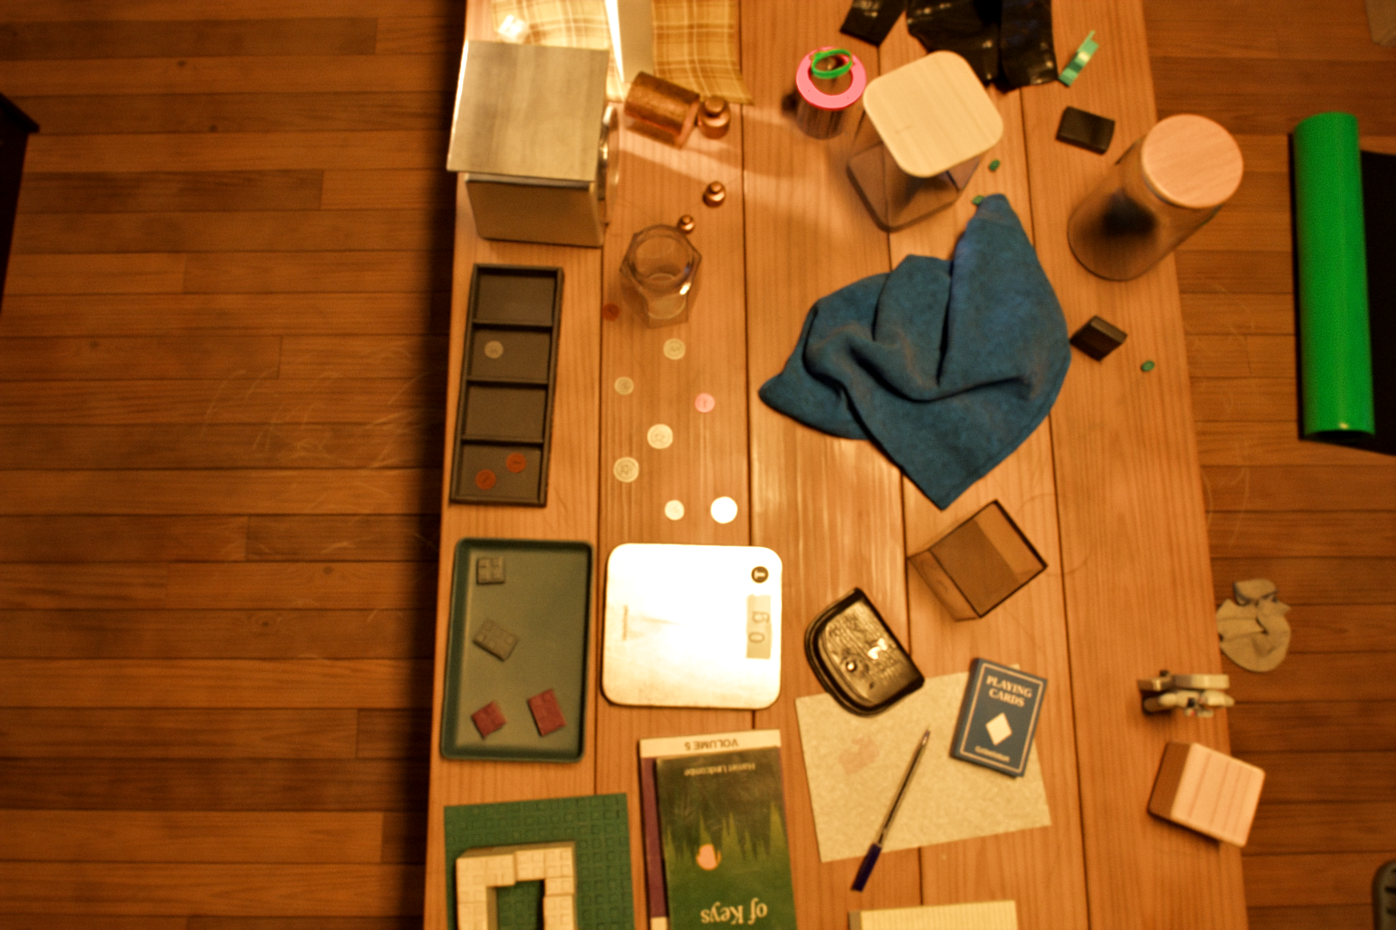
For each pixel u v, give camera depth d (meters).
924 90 0.858
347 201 1.776
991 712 0.857
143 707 1.602
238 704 1.593
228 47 1.840
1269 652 1.605
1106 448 0.931
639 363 0.945
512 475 0.917
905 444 0.914
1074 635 0.894
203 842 1.548
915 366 0.914
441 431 1.689
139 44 1.841
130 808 1.558
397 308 1.734
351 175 1.787
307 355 1.716
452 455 0.925
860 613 0.883
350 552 1.645
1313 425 1.637
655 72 1.007
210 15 1.854
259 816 1.557
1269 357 1.728
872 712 0.869
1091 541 0.912
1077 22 1.026
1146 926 0.843
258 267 1.749
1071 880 0.851
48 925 1.520
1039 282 0.930
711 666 0.869
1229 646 1.613
